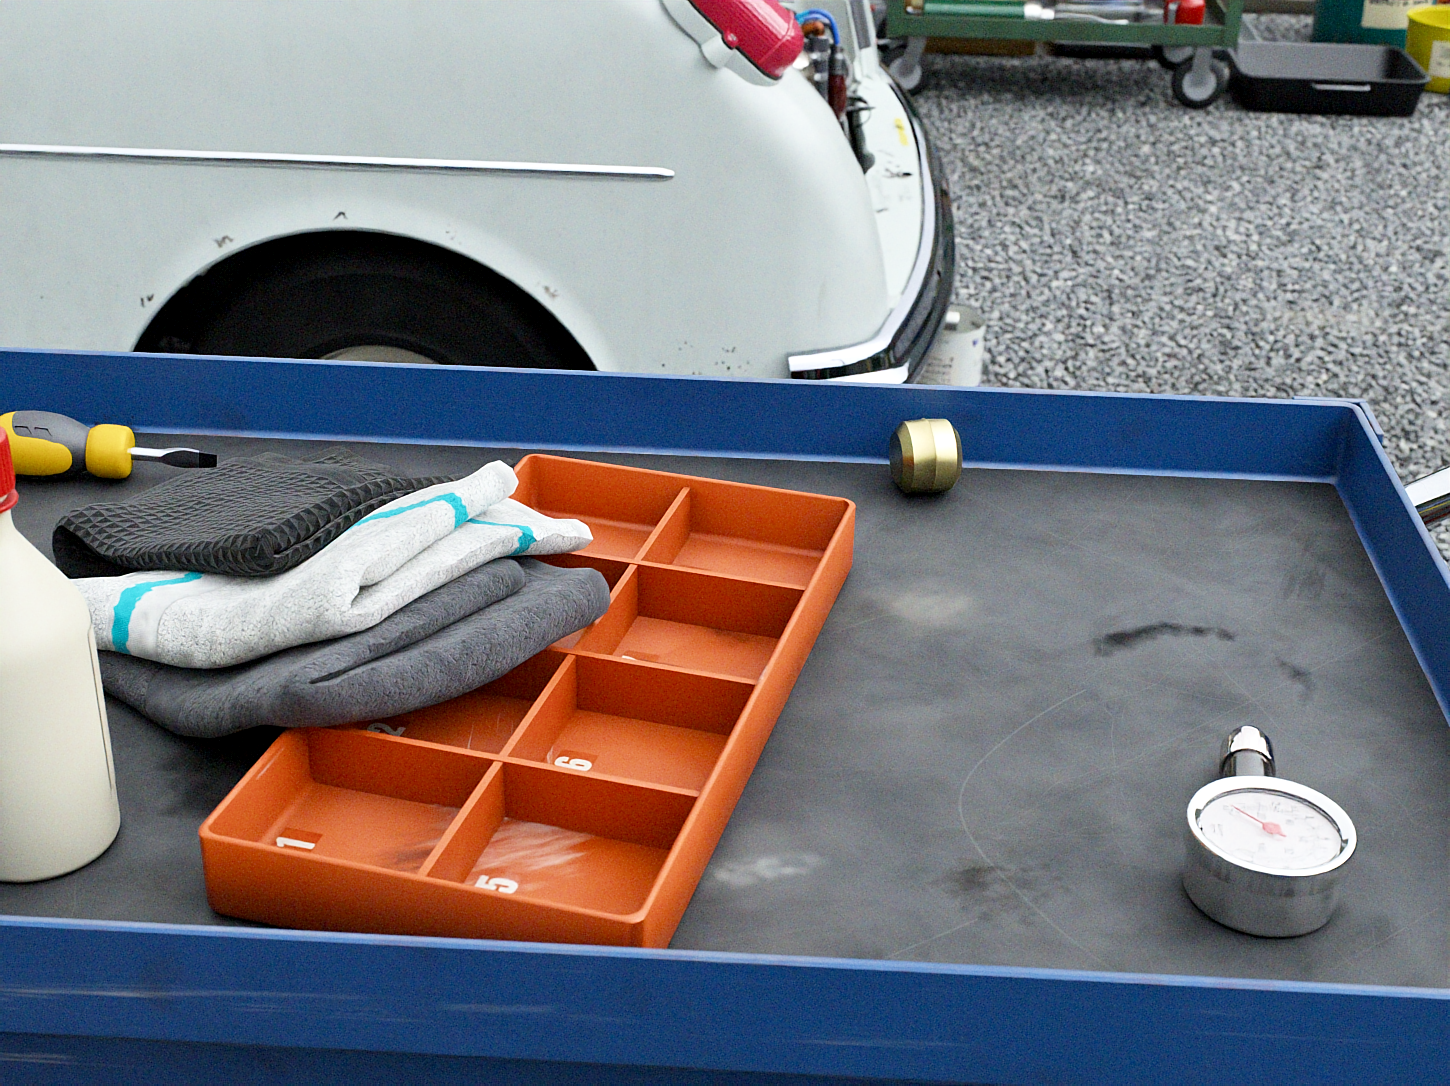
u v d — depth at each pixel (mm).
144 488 918
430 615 717
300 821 689
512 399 955
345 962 585
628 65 1998
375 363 951
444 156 2051
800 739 749
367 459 942
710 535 875
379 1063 656
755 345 2134
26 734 636
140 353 955
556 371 948
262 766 670
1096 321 3352
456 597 729
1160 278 3537
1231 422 941
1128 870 683
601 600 753
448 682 705
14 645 623
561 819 686
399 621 709
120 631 751
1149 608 841
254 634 710
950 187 3967
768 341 2132
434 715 749
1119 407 941
